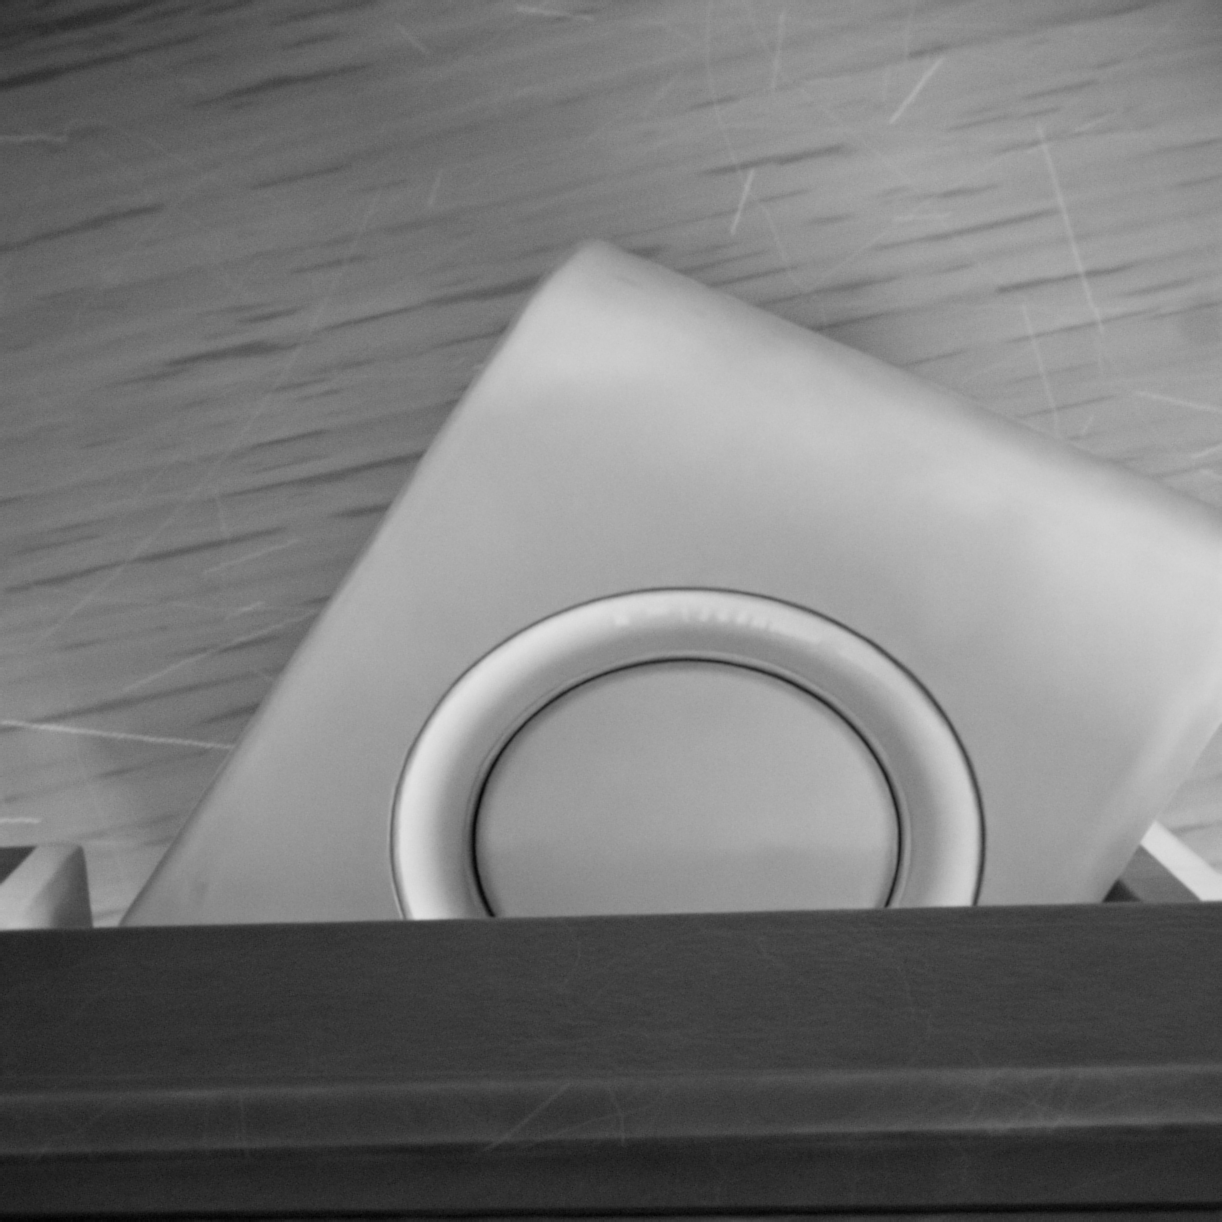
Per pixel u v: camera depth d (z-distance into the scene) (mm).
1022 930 125
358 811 166
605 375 165
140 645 248
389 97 246
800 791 165
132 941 126
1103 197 244
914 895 167
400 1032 114
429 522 165
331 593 247
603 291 166
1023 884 165
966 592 165
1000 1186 103
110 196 247
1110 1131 107
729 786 165
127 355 247
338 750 166
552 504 165
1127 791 165
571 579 165
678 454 165
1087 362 245
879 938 124
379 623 166
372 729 166
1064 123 244
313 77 246
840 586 165
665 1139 107
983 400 245
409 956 123
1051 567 165
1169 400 245
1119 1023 113
